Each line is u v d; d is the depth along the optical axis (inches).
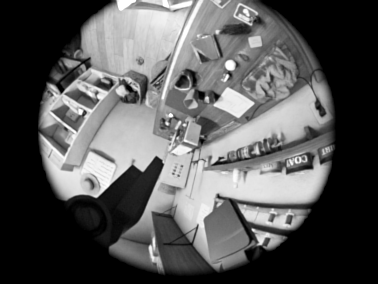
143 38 31.51
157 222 29.20
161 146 60.38
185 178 45.52
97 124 44.18
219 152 32.19
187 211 31.62
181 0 16.20
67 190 23.76
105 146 45.95
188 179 45.12
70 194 23.92
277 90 10.36
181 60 14.78
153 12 20.68
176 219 35.35
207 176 32.26
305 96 9.80
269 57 8.34
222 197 21.29
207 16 7.65
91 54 36.82
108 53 37.98
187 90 20.50
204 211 23.89
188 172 48.92
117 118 55.41
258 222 9.80
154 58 40.93
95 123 41.93
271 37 6.95
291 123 12.33
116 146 48.97
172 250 13.91
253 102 17.97
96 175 37.09
